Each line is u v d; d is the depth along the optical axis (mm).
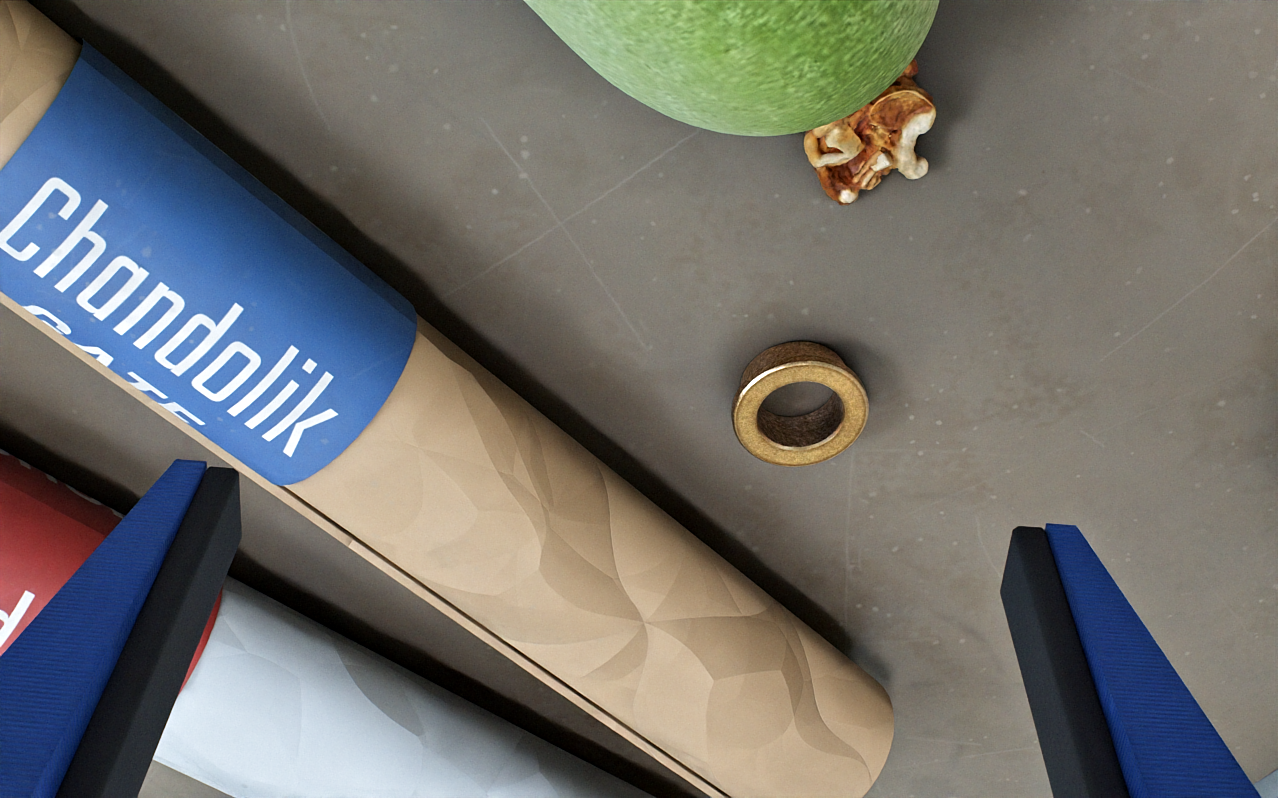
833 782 446
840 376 405
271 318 352
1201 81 376
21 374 410
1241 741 516
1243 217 398
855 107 316
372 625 467
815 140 370
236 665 422
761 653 429
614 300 405
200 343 348
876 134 372
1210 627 484
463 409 380
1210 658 492
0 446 423
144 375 355
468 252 395
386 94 369
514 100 371
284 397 358
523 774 464
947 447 438
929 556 461
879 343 416
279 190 382
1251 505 455
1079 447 440
